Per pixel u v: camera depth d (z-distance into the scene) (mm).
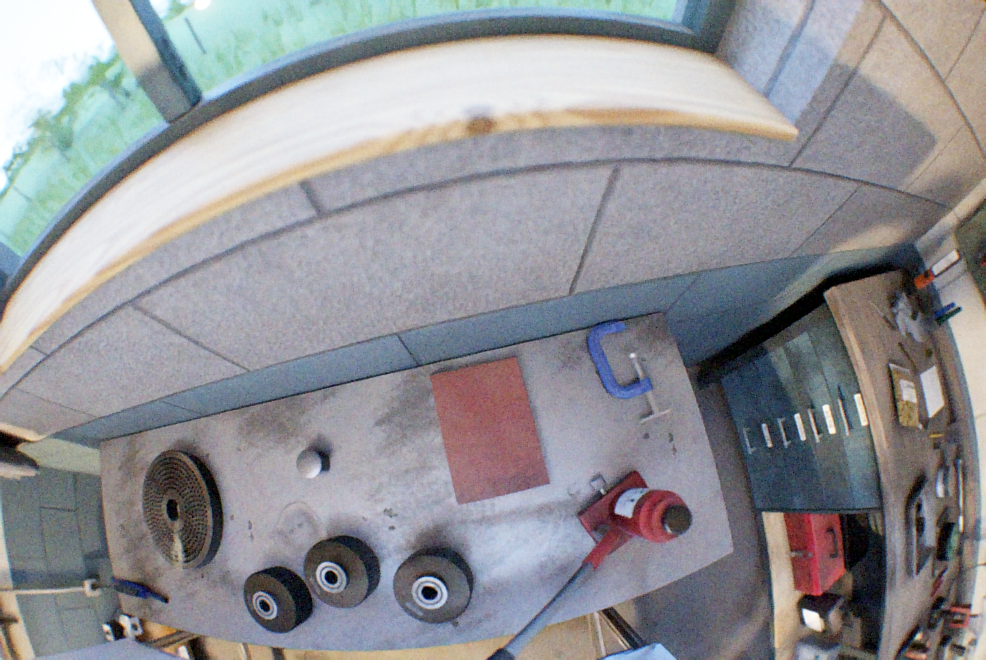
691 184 300
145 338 297
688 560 491
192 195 183
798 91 183
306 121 199
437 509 538
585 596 483
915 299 618
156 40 118
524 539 520
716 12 198
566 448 567
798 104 191
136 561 467
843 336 616
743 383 1144
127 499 518
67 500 738
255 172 183
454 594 441
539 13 223
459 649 1122
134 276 211
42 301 170
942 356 519
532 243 358
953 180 221
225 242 232
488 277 404
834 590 889
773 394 981
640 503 405
